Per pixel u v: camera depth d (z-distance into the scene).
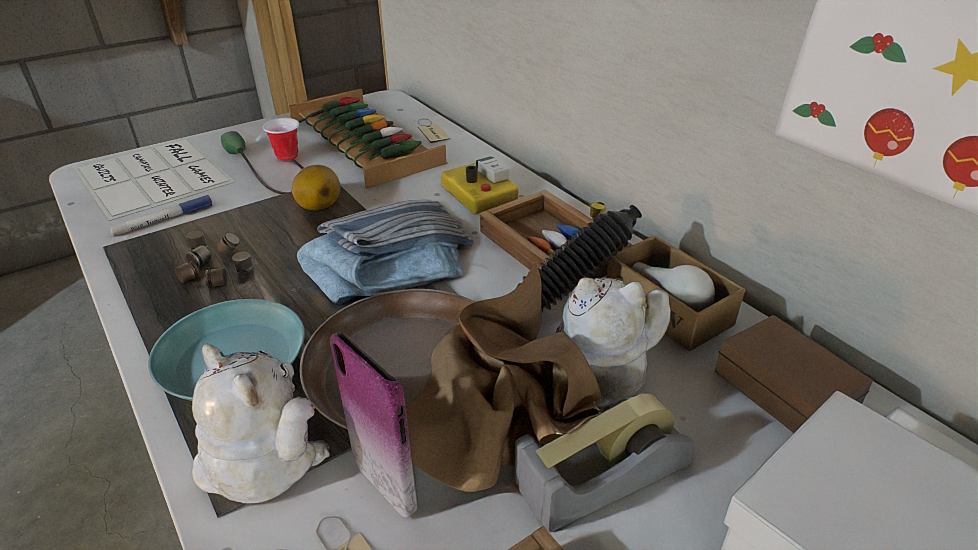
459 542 0.519
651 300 0.622
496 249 0.849
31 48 1.815
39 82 1.862
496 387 0.562
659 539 0.522
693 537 0.523
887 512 0.439
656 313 0.620
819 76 0.505
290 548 0.516
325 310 0.745
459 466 0.538
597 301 0.592
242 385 0.491
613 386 0.612
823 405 0.515
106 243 0.860
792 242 0.706
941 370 0.623
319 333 0.673
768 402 0.620
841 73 0.491
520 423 0.589
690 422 0.617
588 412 0.578
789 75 0.644
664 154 0.813
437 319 0.723
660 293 0.623
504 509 0.543
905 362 0.649
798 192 0.680
